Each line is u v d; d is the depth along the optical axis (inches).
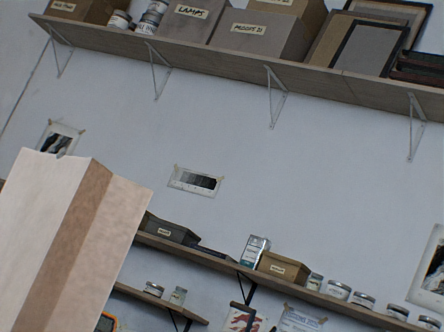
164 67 191.70
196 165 177.24
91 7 191.93
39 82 206.75
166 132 184.06
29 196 36.70
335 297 143.66
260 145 172.51
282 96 174.76
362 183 159.53
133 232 35.39
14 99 208.08
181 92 186.73
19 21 218.74
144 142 185.54
